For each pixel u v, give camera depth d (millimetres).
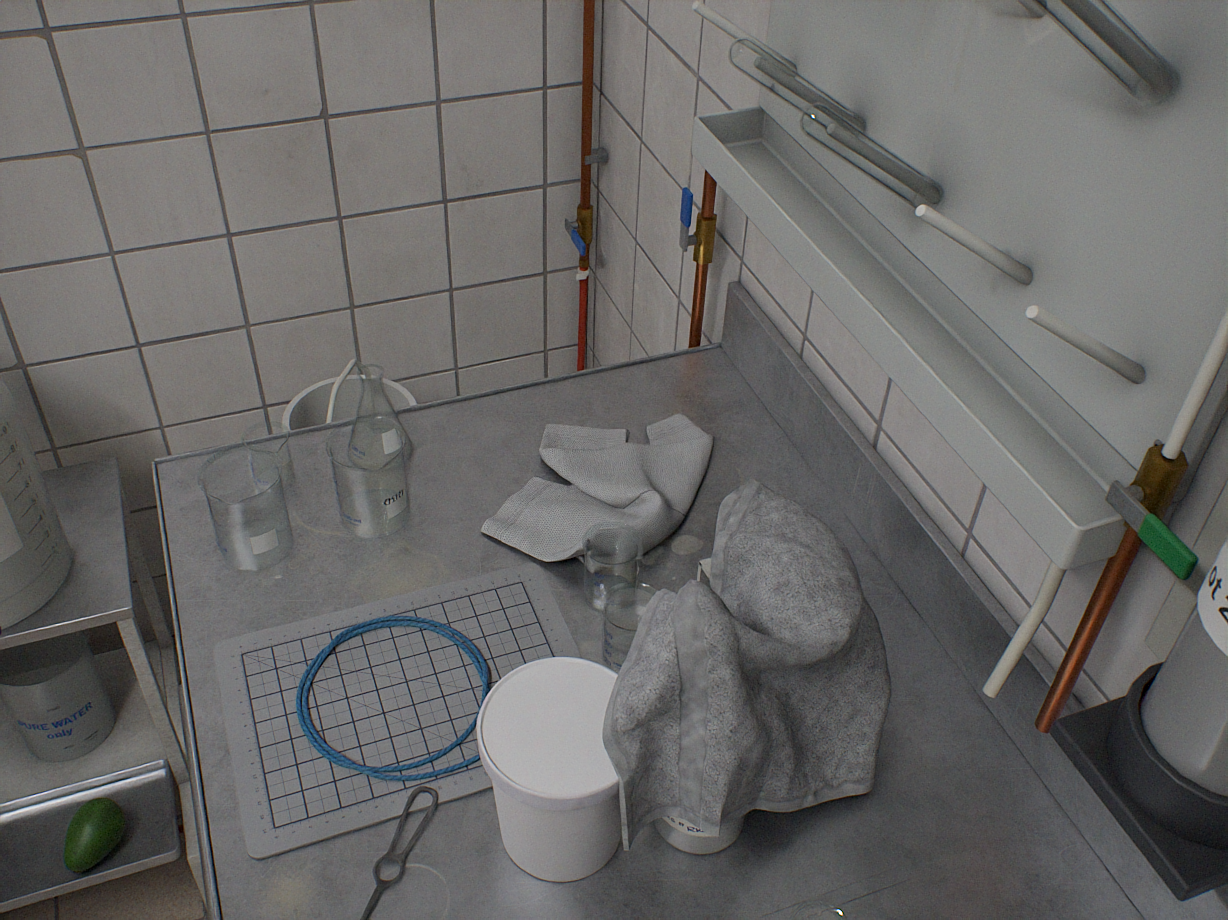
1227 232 674
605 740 802
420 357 1849
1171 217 710
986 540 991
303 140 1555
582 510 1155
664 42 1396
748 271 1314
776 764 874
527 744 820
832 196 1094
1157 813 670
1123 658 859
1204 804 644
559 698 850
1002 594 986
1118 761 691
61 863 1634
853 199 1061
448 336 1843
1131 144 727
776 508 961
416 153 1626
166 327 1656
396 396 1650
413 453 1237
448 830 914
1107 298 776
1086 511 808
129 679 1874
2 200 1464
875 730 937
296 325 1731
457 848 903
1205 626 612
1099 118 748
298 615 1069
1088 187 770
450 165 1656
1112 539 765
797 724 903
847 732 932
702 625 791
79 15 1363
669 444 1245
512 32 1566
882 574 1132
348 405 1682
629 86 1528
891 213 993
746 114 1174
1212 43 656
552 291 1861
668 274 1541
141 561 1796
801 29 1066
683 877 892
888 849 915
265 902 866
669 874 893
